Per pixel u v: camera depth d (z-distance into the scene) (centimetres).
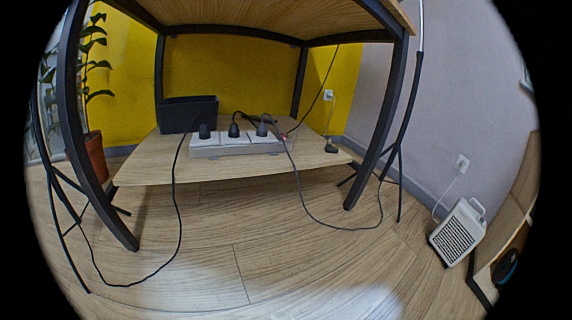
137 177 24.3
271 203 56.4
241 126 64.3
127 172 24.3
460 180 40.9
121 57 35.9
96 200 13.2
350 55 93.6
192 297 20.5
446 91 44.4
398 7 17.3
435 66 46.2
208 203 50.1
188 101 60.9
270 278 30.7
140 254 23.6
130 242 21.7
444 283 17.4
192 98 61.2
